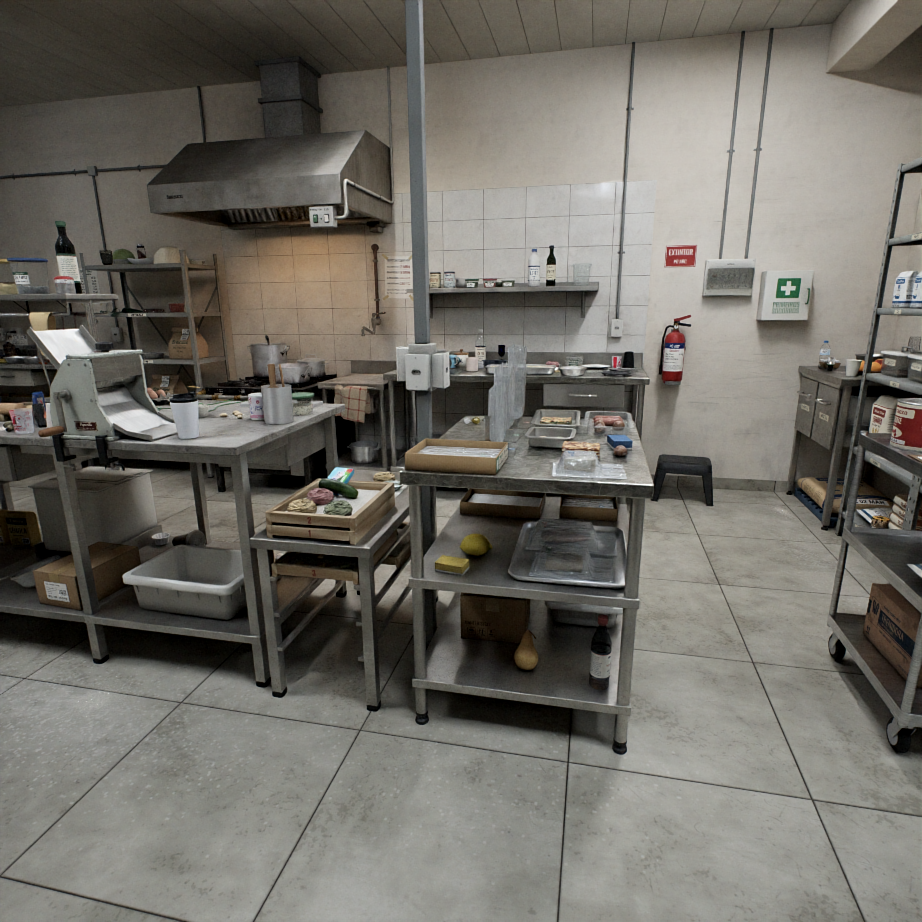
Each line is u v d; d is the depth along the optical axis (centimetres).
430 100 407.6
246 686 212.7
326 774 172.4
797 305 379.4
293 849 148.9
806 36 353.2
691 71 370.3
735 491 426.6
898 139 356.4
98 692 210.1
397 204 429.7
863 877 140.0
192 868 143.9
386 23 344.0
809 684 210.8
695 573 298.1
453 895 136.7
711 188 384.5
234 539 347.3
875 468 400.0
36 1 315.6
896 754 177.9
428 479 167.6
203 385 504.8
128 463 519.4
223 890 138.4
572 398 370.2
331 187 346.4
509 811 159.2
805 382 387.9
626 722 176.4
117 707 202.1
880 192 365.2
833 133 362.7
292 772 173.2
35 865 145.0
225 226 444.4
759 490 426.7
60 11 326.5
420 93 181.1
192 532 275.2
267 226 445.4
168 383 473.4
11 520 293.6
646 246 401.1
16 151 486.1
